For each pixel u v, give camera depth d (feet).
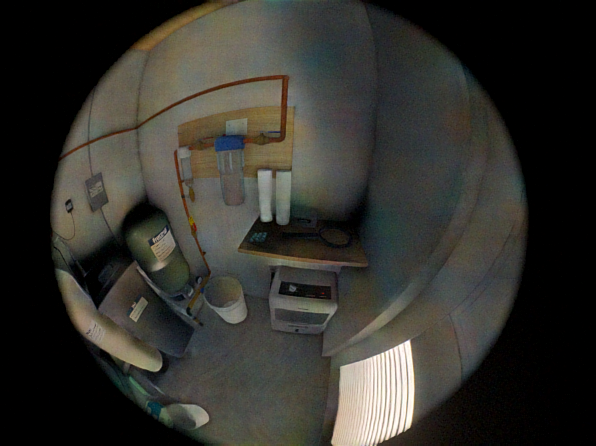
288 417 1.131
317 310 2.268
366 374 1.064
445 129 0.443
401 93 0.788
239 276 3.806
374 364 1.077
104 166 1.222
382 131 1.420
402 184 1.122
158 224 2.242
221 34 0.759
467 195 0.417
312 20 0.591
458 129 0.325
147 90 1.249
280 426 0.862
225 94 1.567
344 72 1.203
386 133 1.327
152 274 2.264
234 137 1.607
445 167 0.543
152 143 2.051
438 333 0.470
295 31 0.811
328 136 1.804
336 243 1.962
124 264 1.344
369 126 1.601
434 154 0.630
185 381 1.458
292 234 2.032
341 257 1.731
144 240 1.938
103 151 1.048
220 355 2.472
